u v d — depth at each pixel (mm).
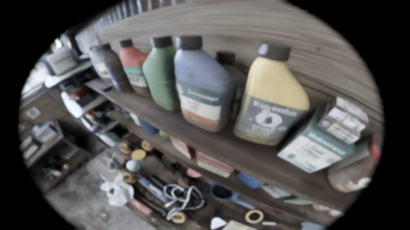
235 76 239
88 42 948
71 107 889
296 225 515
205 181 815
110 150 992
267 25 160
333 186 180
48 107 1234
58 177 1310
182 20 229
